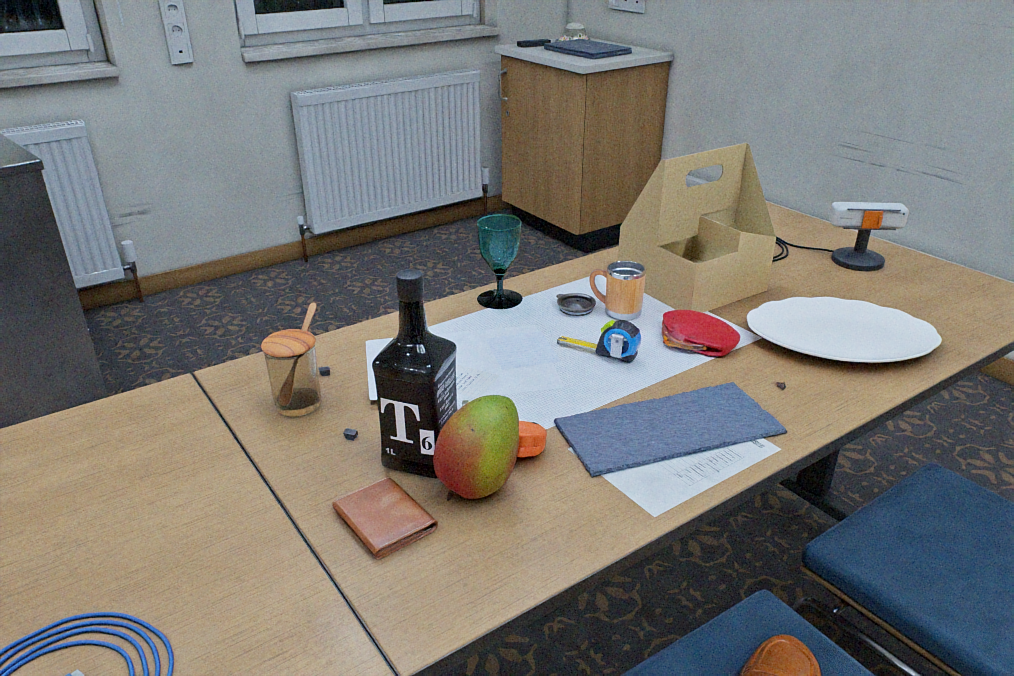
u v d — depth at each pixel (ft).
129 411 3.864
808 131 9.707
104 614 2.753
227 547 3.047
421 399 3.199
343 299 10.462
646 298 4.909
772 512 6.787
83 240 9.630
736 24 10.127
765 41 9.850
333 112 10.784
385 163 11.523
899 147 8.834
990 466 7.318
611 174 11.414
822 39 9.226
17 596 2.844
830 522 6.676
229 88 10.199
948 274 5.187
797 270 5.261
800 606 4.307
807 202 9.998
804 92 9.605
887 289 4.997
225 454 3.558
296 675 2.543
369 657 2.600
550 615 5.829
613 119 11.019
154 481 3.397
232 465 3.488
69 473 3.450
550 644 5.603
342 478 3.404
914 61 8.444
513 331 4.543
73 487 3.367
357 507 3.161
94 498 3.304
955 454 7.477
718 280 4.685
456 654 2.635
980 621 3.870
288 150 10.963
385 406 3.285
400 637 2.669
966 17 7.916
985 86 7.948
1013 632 3.813
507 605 2.786
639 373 4.135
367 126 11.134
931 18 8.186
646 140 11.542
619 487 3.337
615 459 3.461
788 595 5.983
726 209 4.977
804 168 9.897
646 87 11.133
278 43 10.774
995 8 7.686
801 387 4.009
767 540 6.493
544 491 3.319
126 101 9.587
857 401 3.895
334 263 11.501
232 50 10.039
